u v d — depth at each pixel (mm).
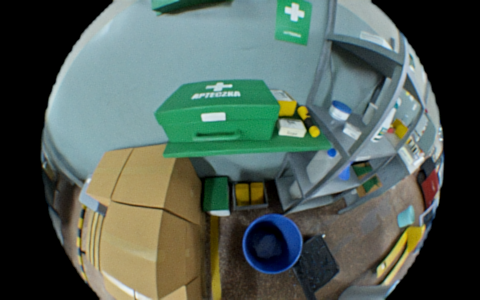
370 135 236
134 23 165
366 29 167
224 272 711
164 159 579
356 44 172
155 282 215
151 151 616
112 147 651
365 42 136
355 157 330
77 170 818
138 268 232
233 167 988
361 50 196
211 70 419
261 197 1097
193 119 289
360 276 467
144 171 522
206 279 657
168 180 499
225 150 335
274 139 367
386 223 760
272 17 258
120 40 192
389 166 761
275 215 633
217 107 269
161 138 671
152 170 529
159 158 583
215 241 884
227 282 653
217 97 297
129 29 175
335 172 395
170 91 459
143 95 438
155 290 192
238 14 249
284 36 315
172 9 179
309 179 718
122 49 231
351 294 308
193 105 270
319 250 705
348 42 198
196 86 373
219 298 548
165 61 349
